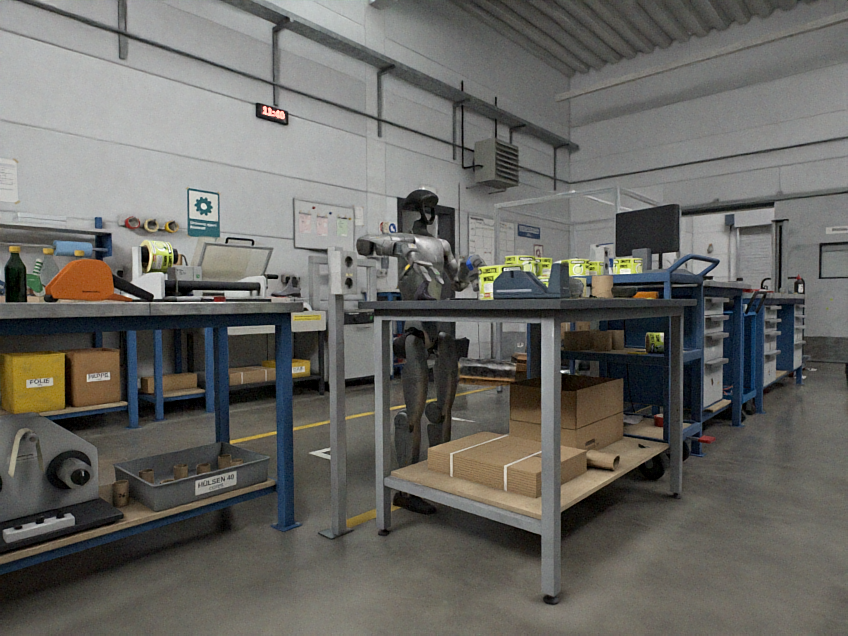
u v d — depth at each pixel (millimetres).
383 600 1539
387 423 1964
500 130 8250
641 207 9052
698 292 2801
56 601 1547
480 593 1572
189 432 3590
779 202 7693
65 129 4042
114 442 3343
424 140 6984
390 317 1902
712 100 8291
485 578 1658
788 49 7628
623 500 2300
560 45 8770
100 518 1624
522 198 8741
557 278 1472
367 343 5553
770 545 1866
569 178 9903
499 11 7589
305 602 1532
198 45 4777
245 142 5126
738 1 7434
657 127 8844
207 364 4233
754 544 1875
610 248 9426
